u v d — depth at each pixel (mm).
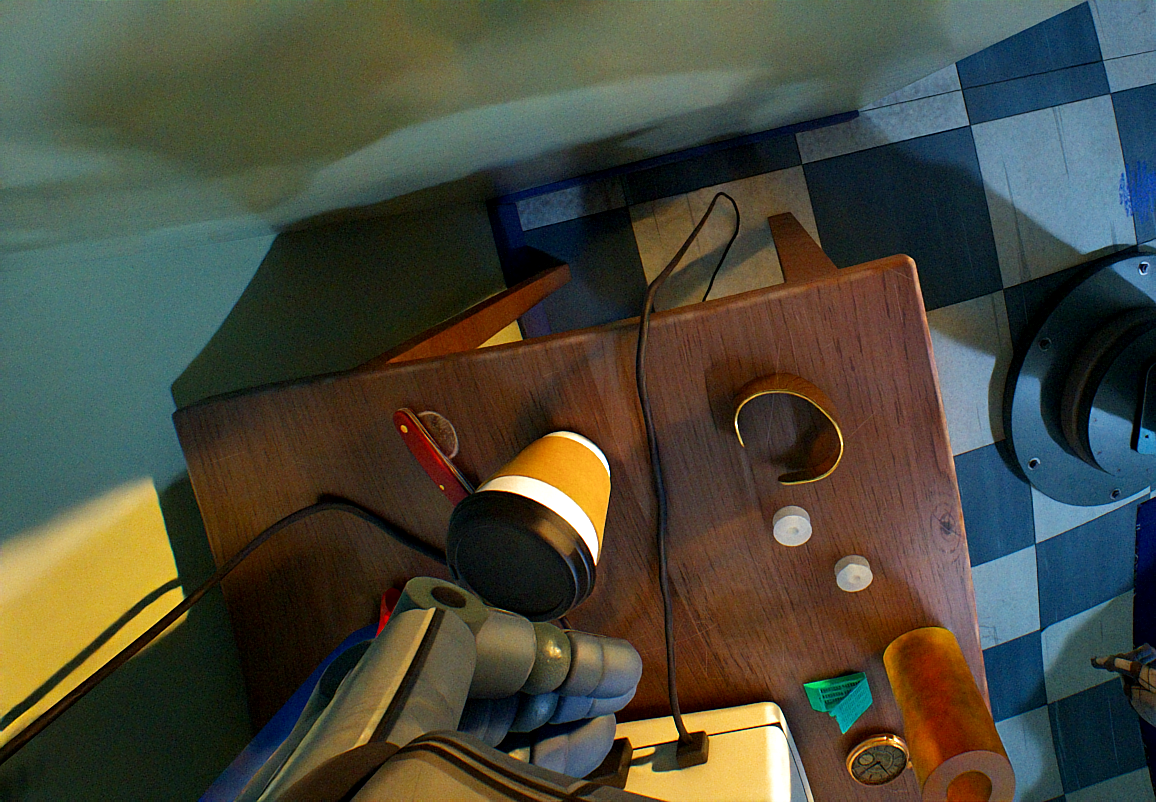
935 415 314
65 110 82
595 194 1019
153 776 273
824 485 311
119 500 269
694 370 303
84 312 271
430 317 652
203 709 288
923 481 315
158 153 114
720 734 281
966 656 325
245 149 133
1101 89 1086
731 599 309
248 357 345
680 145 776
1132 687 584
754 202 1042
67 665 253
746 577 310
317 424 285
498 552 194
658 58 201
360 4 80
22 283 257
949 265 1073
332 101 123
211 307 327
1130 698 582
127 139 101
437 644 58
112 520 266
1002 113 1071
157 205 170
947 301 1075
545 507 206
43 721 220
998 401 1091
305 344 409
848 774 322
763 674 313
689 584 307
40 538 250
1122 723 1169
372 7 83
